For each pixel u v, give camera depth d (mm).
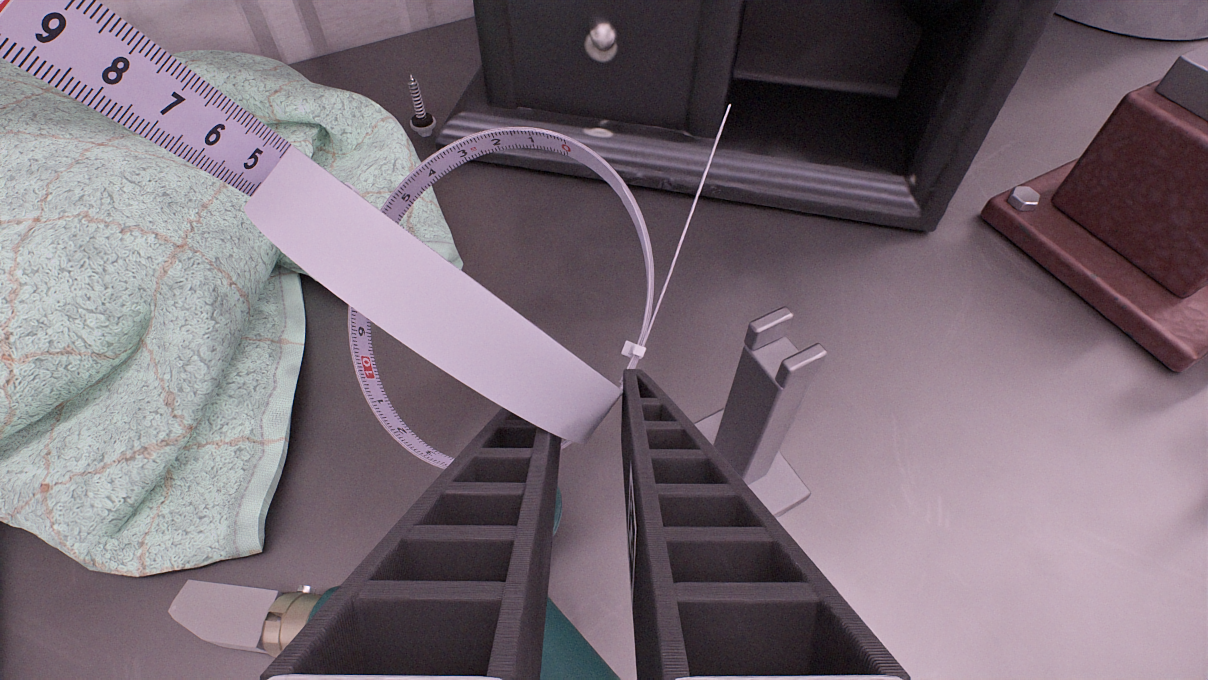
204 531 194
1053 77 363
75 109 240
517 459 103
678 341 250
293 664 61
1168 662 183
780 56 313
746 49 314
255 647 172
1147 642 186
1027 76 364
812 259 277
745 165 286
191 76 102
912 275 272
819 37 303
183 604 182
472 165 312
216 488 203
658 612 69
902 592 195
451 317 93
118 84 93
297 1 349
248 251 222
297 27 357
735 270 272
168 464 198
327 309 258
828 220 291
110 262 190
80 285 188
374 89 349
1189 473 219
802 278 270
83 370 195
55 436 199
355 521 207
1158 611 191
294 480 215
